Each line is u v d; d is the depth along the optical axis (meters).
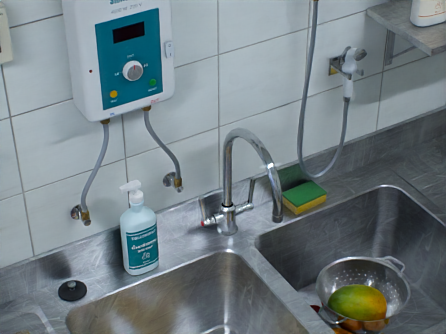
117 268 2.271
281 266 2.475
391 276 2.461
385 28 2.376
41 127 1.991
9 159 1.992
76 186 2.126
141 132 2.141
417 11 2.195
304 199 2.429
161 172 2.239
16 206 2.068
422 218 2.466
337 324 2.376
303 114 2.307
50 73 1.932
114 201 2.210
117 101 1.943
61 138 2.033
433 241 2.452
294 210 2.427
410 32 2.194
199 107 2.192
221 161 2.324
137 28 1.871
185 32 2.055
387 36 2.397
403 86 2.531
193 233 2.373
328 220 2.482
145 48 1.908
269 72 2.249
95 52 1.854
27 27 1.848
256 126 2.323
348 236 2.559
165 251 2.319
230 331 2.443
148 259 2.235
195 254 2.309
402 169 2.593
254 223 2.403
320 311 2.330
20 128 1.966
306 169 2.480
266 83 2.262
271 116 2.331
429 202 2.465
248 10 2.114
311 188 2.466
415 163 2.615
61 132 2.025
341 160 2.535
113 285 2.224
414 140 2.654
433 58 2.534
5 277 2.138
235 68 2.186
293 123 2.386
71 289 2.199
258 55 2.202
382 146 2.594
